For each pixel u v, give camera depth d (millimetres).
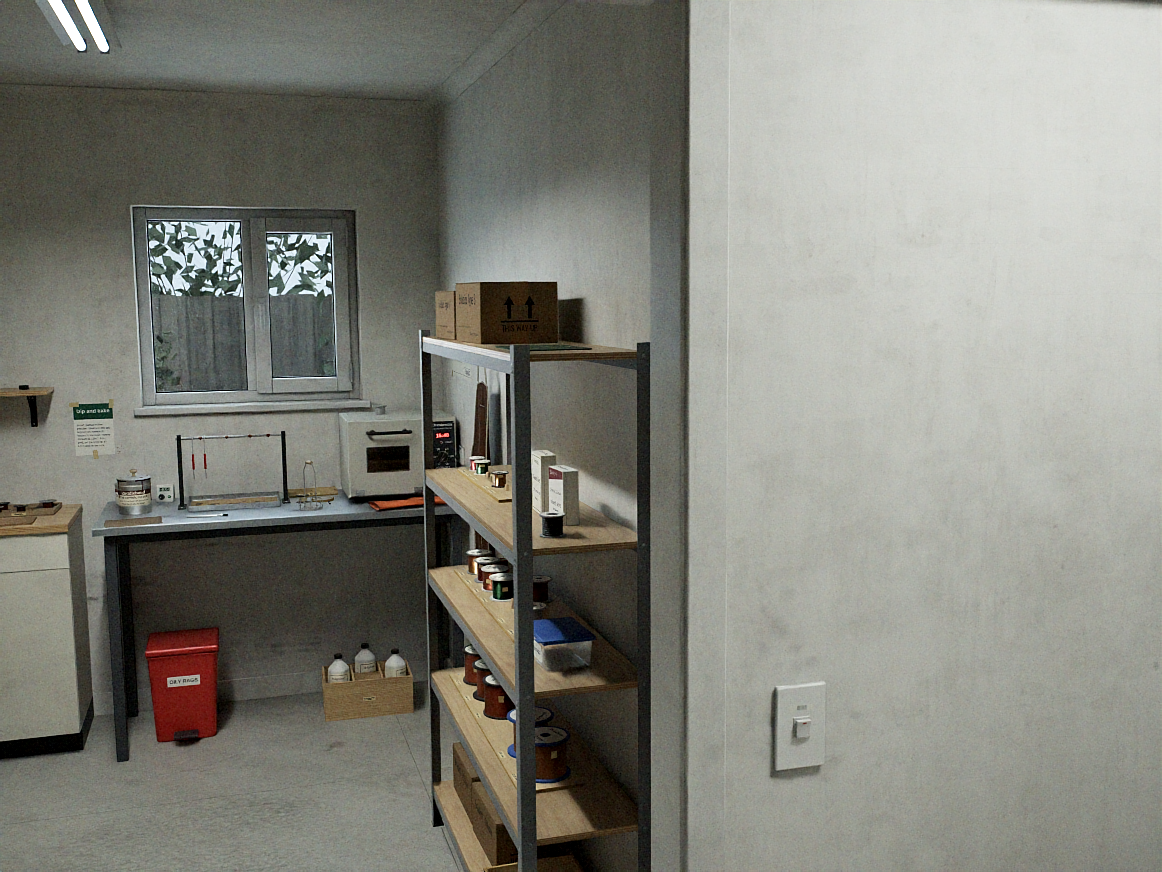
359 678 4838
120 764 4290
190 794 4025
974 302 1541
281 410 4866
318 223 4917
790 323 1465
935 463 1552
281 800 3970
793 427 1483
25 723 4301
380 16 3409
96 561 4738
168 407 4739
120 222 4620
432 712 3750
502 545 2617
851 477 1516
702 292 1410
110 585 4230
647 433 2523
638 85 2553
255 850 3612
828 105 1446
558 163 3185
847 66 1448
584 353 2465
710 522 1448
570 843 3375
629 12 2588
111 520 4311
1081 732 1677
